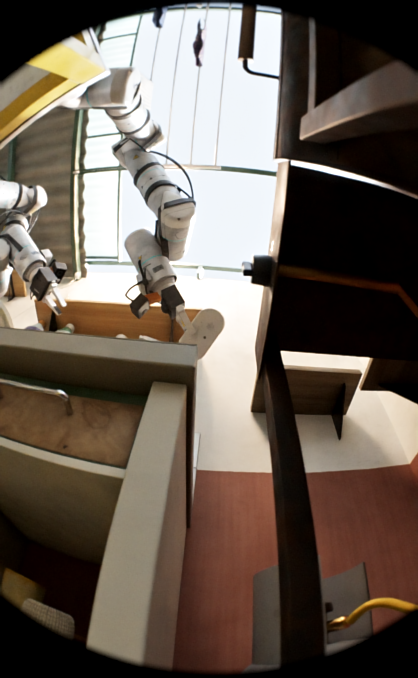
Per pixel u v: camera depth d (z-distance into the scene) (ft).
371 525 2.261
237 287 7.164
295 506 0.696
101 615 0.505
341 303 1.375
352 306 1.379
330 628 0.666
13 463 1.096
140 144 2.827
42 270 2.604
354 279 1.200
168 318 4.321
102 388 1.512
